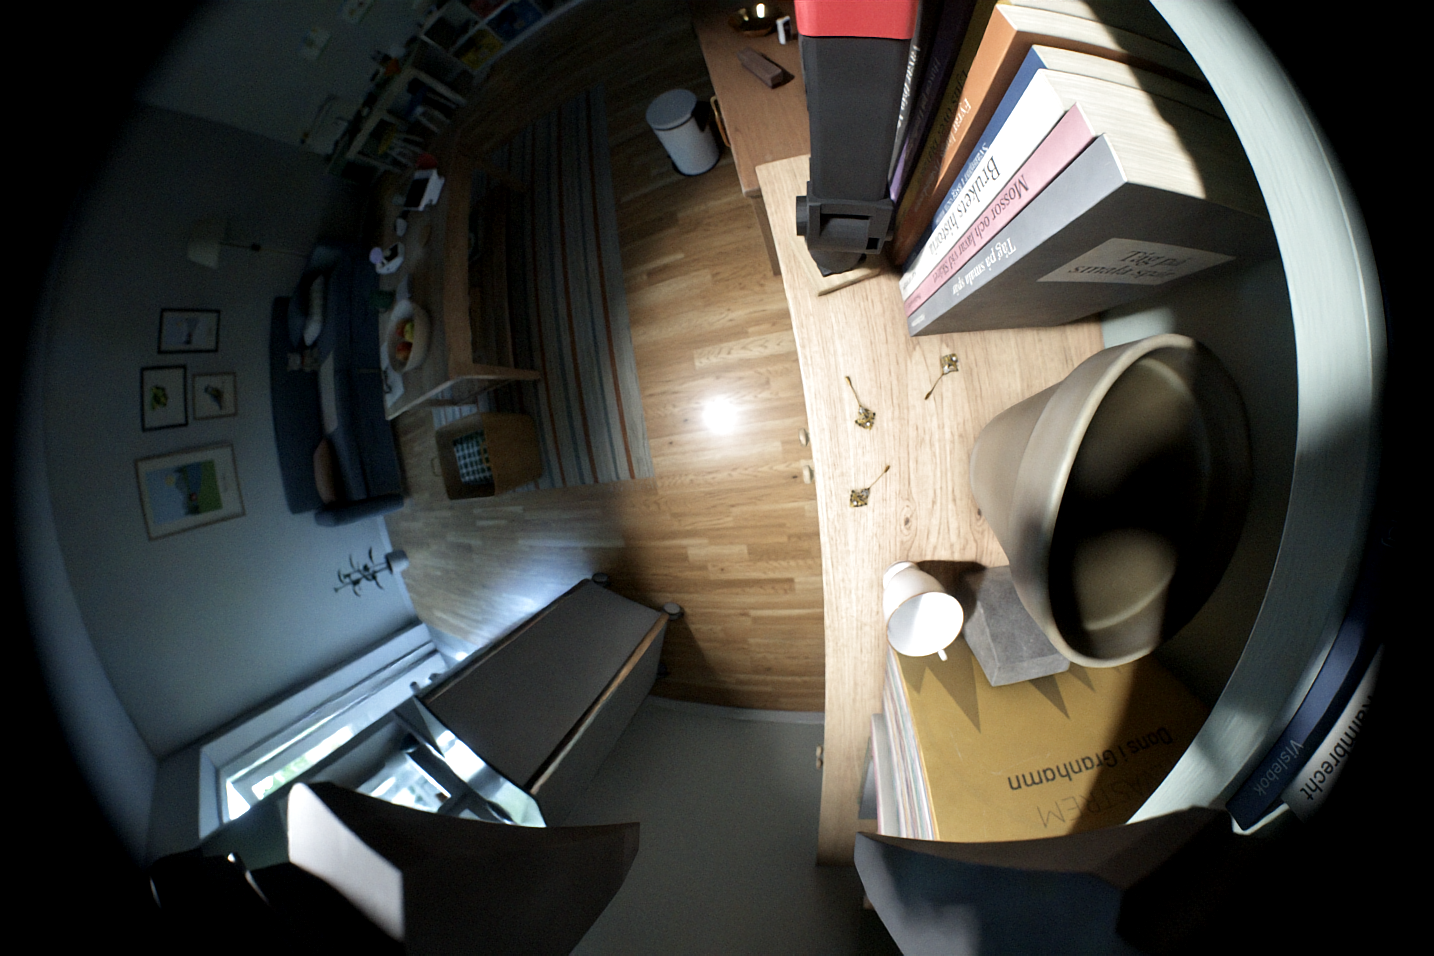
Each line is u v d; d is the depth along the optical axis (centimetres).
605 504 127.7
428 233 78.1
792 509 105.5
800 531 105.9
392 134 109.1
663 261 103.2
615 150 99.3
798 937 33.6
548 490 136.3
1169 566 12.2
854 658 40.0
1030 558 14.7
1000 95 6.9
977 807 12.7
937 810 13.9
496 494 109.0
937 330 28.4
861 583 38.1
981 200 12.2
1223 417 7.4
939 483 33.2
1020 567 16.0
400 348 80.8
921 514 34.5
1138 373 12.8
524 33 92.2
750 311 98.1
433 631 218.9
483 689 65.5
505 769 47.9
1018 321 23.9
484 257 111.1
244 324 96.1
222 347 82.8
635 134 95.5
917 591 27.3
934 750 19.2
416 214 80.5
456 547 172.7
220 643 66.4
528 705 66.2
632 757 105.7
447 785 89.4
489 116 114.5
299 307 111.7
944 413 31.8
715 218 95.0
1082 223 6.7
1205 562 9.0
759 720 118.8
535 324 123.4
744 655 121.3
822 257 28.3
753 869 56.3
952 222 16.2
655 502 120.4
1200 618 10.0
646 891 50.7
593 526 131.7
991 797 12.8
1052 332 25.4
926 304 24.9
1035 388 27.5
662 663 135.0
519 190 111.3
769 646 117.2
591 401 120.7
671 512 119.1
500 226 106.1
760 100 35.7
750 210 91.1
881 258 30.7
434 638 222.0
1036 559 14.0
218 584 76.0
